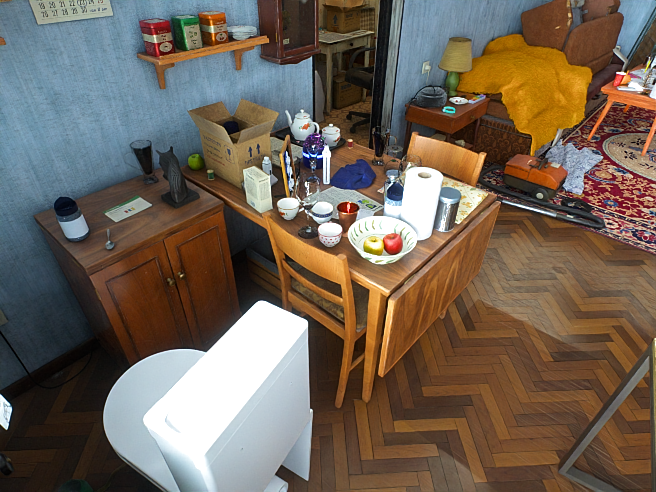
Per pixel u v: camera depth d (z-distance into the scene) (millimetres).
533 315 2218
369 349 1593
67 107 1500
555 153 3749
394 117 3200
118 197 1645
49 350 1846
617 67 4800
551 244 2719
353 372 1923
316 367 1943
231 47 1710
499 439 1678
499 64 3273
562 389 1863
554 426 1724
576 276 2470
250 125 1814
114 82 1583
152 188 1704
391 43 2868
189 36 1601
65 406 1774
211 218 1623
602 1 4494
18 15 1292
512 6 3958
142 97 1687
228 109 2024
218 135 1671
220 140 1706
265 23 1920
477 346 2050
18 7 1285
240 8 1847
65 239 1424
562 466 1546
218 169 1829
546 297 2328
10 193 1478
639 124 4398
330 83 4325
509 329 2139
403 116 3295
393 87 3017
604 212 3022
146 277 1508
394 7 2736
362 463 1598
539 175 3044
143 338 1619
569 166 3439
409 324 1497
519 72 3224
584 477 1543
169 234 1503
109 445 1643
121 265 1409
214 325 1908
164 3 1599
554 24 3749
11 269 1587
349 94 4704
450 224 1519
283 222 1572
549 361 1983
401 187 1504
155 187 1711
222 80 1932
